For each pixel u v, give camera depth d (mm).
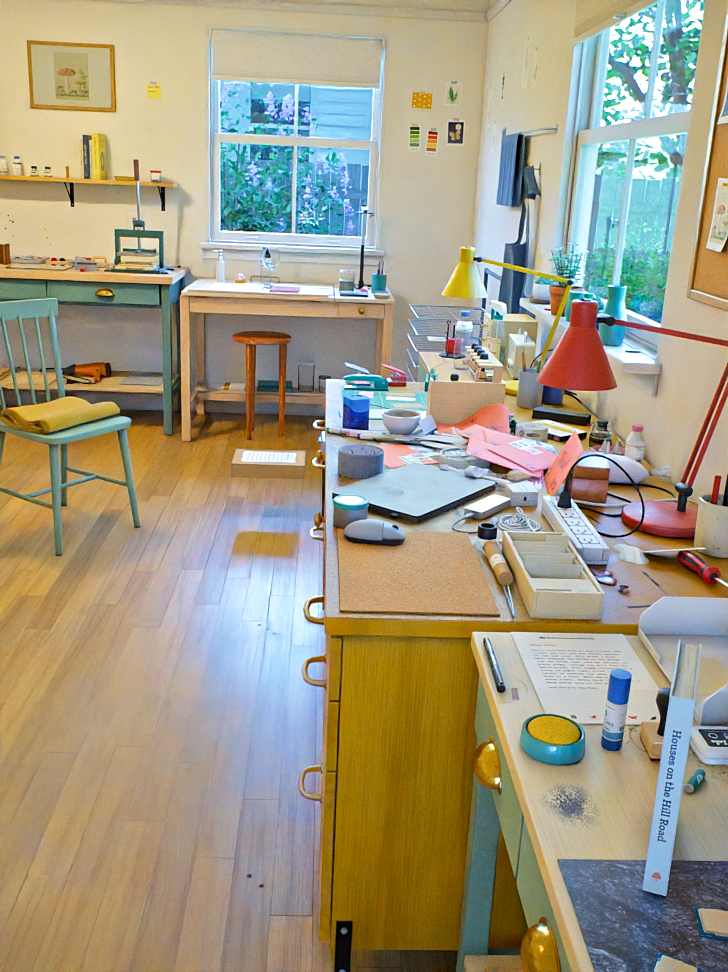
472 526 1893
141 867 2016
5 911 1880
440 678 1534
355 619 1475
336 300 4983
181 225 5534
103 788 2266
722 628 1453
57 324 5676
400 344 5789
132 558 3609
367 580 1605
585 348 1752
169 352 5171
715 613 1445
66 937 1824
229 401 5845
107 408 3774
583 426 2733
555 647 1405
